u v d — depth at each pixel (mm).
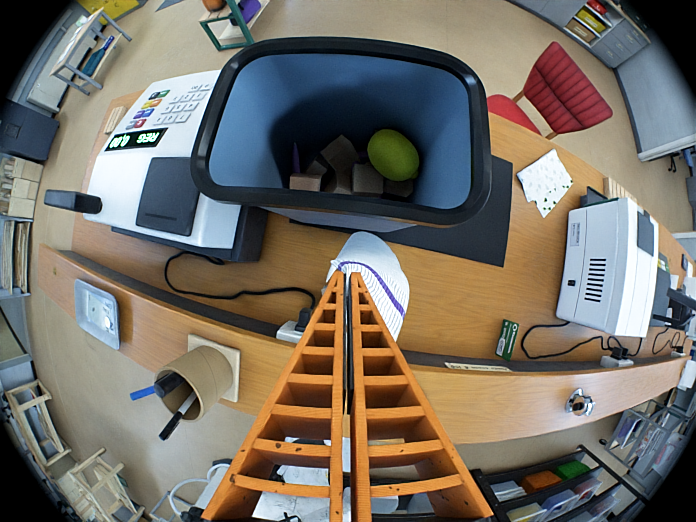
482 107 189
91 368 1472
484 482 1246
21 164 1005
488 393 337
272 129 339
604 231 344
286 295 495
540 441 1415
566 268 464
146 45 1403
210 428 1451
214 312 462
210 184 197
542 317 487
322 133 405
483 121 190
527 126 906
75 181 1440
